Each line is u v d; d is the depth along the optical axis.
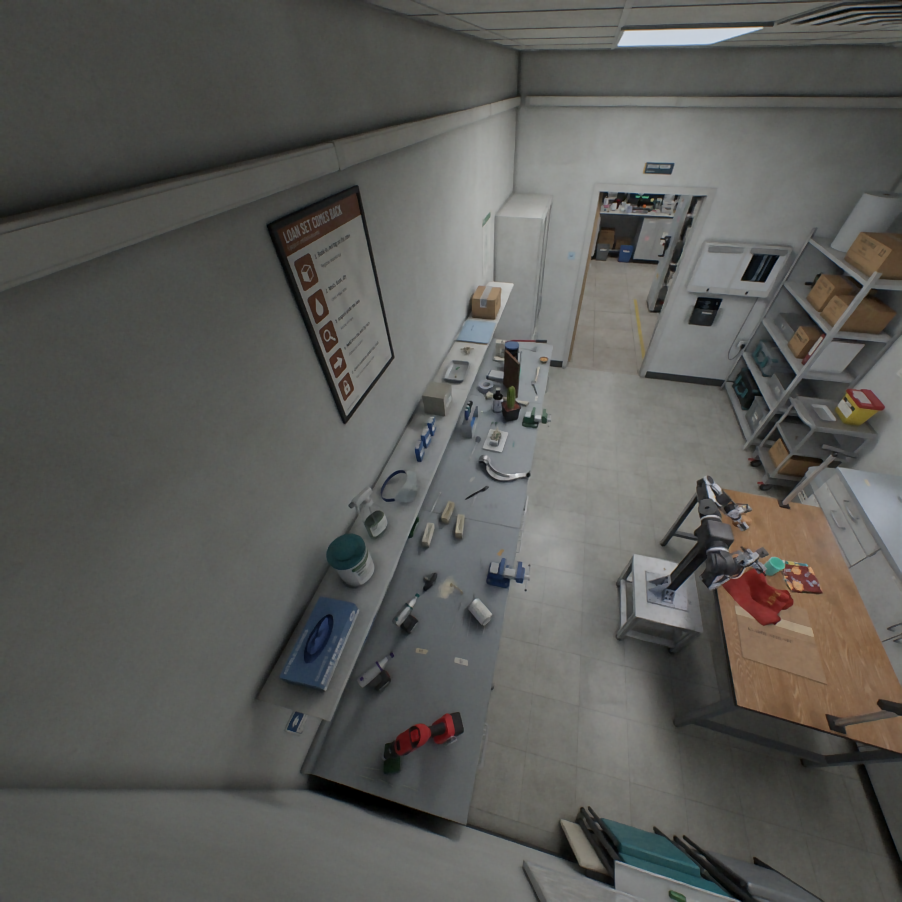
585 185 3.558
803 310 3.905
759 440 3.862
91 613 0.617
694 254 3.764
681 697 2.368
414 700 1.600
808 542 2.254
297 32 0.838
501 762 2.148
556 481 3.636
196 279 0.701
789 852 1.894
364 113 1.129
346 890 0.559
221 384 0.790
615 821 1.797
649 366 4.763
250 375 0.862
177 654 0.790
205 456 0.780
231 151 0.729
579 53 2.954
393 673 1.673
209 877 0.462
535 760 2.153
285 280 0.922
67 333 0.530
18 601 0.524
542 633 2.644
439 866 0.886
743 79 2.859
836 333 2.917
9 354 0.477
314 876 0.575
